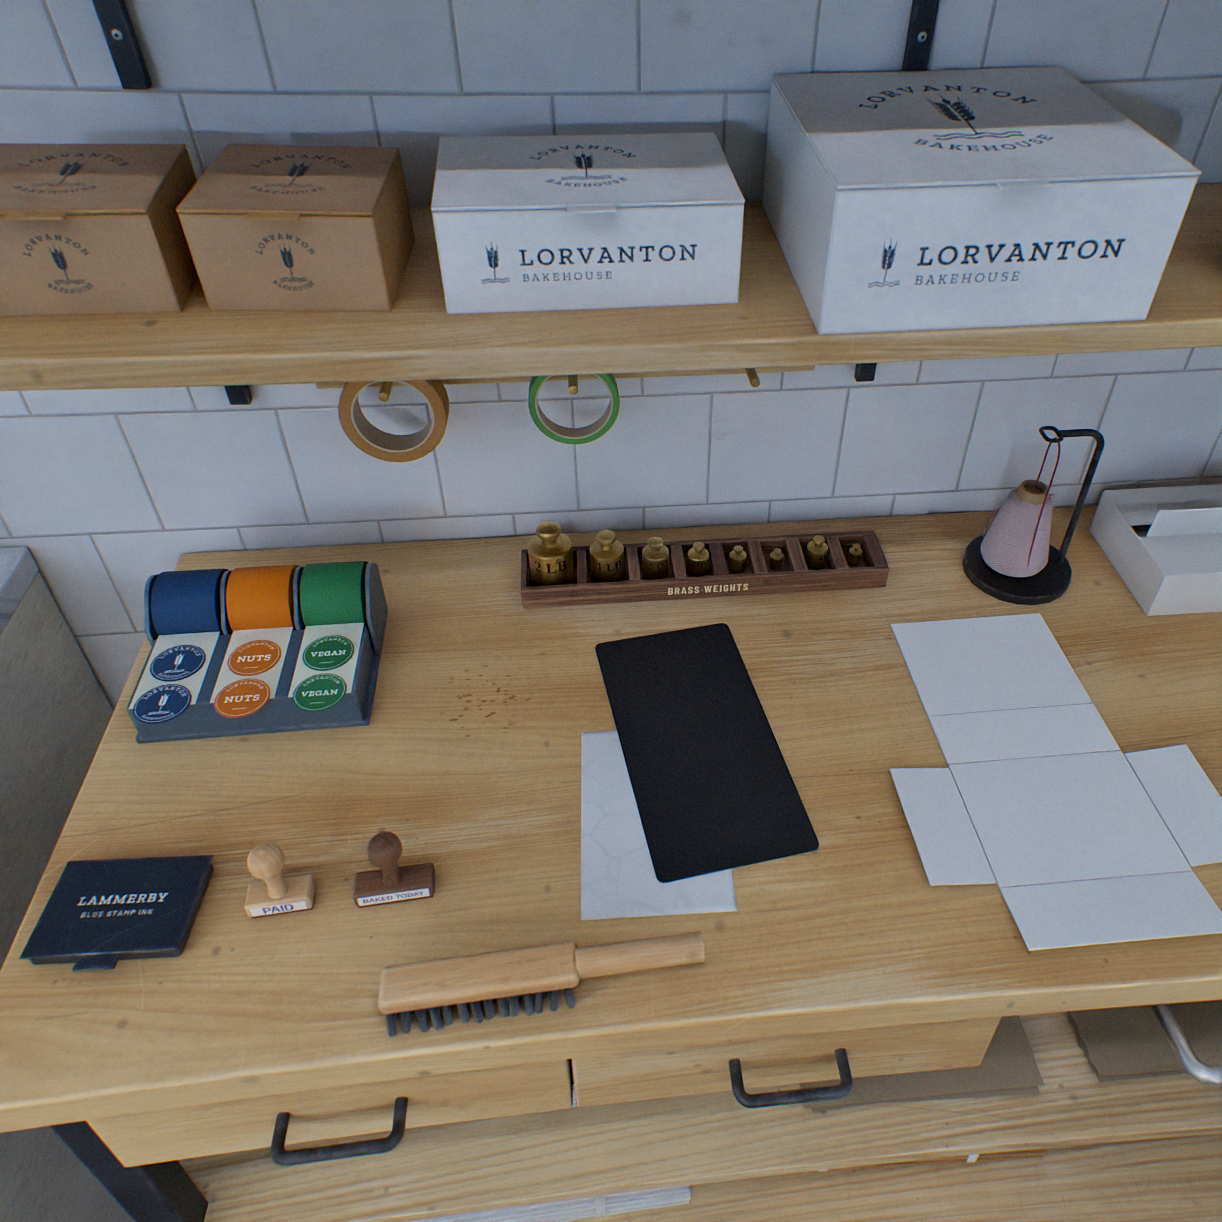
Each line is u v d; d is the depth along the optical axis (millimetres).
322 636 1016
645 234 773
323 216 745
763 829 909
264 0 842
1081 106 841
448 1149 1083
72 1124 834
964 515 1268
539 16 868
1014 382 1160
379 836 815
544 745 980
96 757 963
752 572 1151
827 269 748
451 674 1048
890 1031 854
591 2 866
